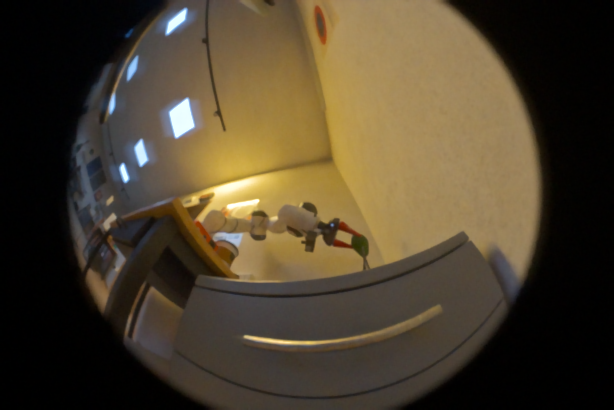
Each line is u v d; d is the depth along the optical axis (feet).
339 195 4.282
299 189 5.154
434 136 0.734
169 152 6.909
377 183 2.122
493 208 0.293
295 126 6.647
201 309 0.415
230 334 0.329
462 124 0.437
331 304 0.425
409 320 0.204
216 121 6.327
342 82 2.414
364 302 0.398
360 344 0.197
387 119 1.354
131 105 4.351
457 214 0.613
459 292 0.239
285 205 2.029
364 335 0.217
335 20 1.246
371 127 1.852
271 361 0.241
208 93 5.516
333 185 4.894
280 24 3.849
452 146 0.582
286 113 6.335
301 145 7.103
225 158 7.346
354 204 3.745
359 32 0.968
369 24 0.713
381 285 0.435
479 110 0.266
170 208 0.692
